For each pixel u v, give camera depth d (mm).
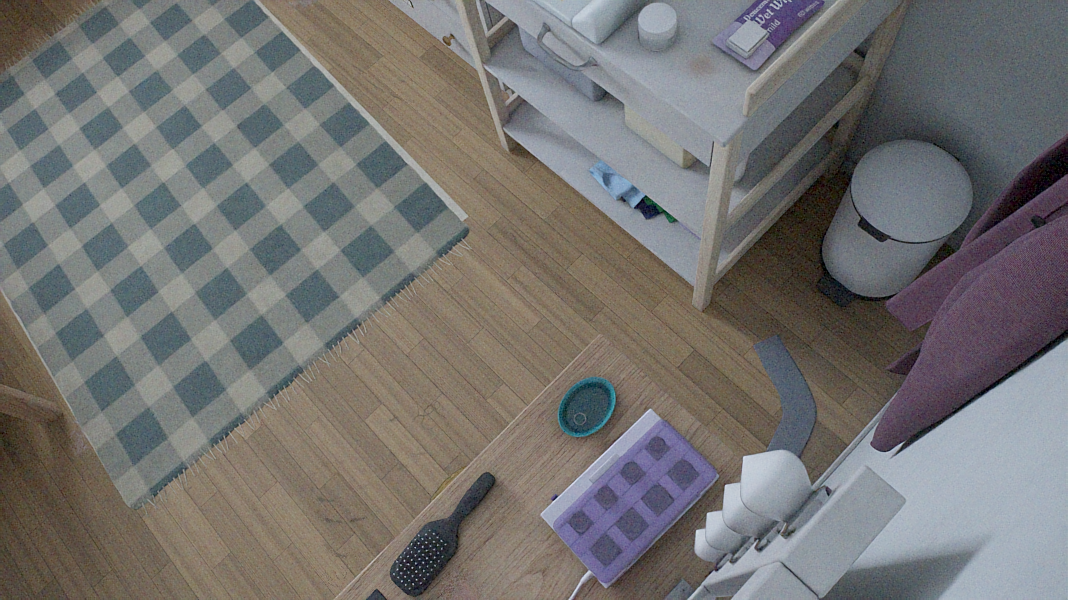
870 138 2079
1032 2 1435
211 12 2856
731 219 1748
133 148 2687
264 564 2116
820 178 2266
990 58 1598
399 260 2375
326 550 2104
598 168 2196
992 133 1742
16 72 2905
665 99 1396
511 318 2259
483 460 1368
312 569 2091
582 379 1392
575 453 1348
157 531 2194
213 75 2747
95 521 2233
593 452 1344
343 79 2659
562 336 2216
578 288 2260
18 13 3022
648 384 1371
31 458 2335
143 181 2630
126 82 2800
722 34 1411
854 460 1653
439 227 2396
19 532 2256
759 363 2104
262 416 2269
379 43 2690
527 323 2246
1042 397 591
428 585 1300
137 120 2728
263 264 2443
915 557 542
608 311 2221
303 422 2243
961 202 1757
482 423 2162
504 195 2405
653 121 1545
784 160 1772
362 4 2764
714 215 1645
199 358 2361
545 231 2340
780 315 2142
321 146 2567
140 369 2378
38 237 2616
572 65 1548
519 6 1623
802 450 2007
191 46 2812
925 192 1764
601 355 1402
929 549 526
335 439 2211
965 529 488
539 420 1378
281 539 2133
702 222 1798
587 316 2226
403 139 2534
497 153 2462
